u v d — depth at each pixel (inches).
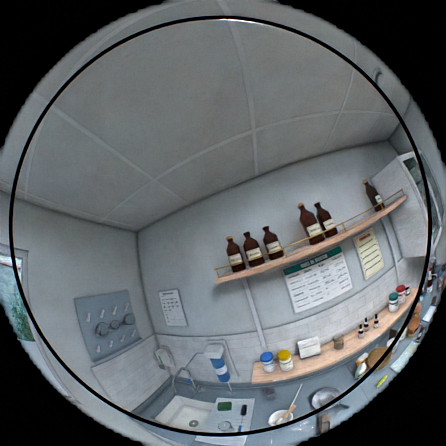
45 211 13.52
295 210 28.32
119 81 6.11
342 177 25.40
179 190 30.30
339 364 12.93
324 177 27.28
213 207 35.65
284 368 15.25
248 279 28.22
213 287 30.32
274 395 12.93
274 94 12.47
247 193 33.38
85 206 21.33
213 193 36.33
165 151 18.58
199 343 26.91
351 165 24.77
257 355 21.90
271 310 24.71
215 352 21.53
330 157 27.55
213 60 7.32
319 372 14.34
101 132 10.64
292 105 14.29
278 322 23.39
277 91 11.96
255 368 18.84
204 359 25.12
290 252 24.02
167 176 24.41
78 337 11.45
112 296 25.35
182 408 14.40
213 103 13.06
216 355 21.13
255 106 14.42
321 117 16.32
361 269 19.34
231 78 9.91
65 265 16.48
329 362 11.42
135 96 8.80
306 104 13.85
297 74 8.79
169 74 7.85
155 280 36.38
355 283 19.20
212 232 33.95
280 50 5.62
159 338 30.63
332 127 18.66
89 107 6.69
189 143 18.67
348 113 13.92
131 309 28.91
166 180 25.42
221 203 35.14
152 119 12.65
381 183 17.98
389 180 14.86
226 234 32.58
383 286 14.96
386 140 18.93
